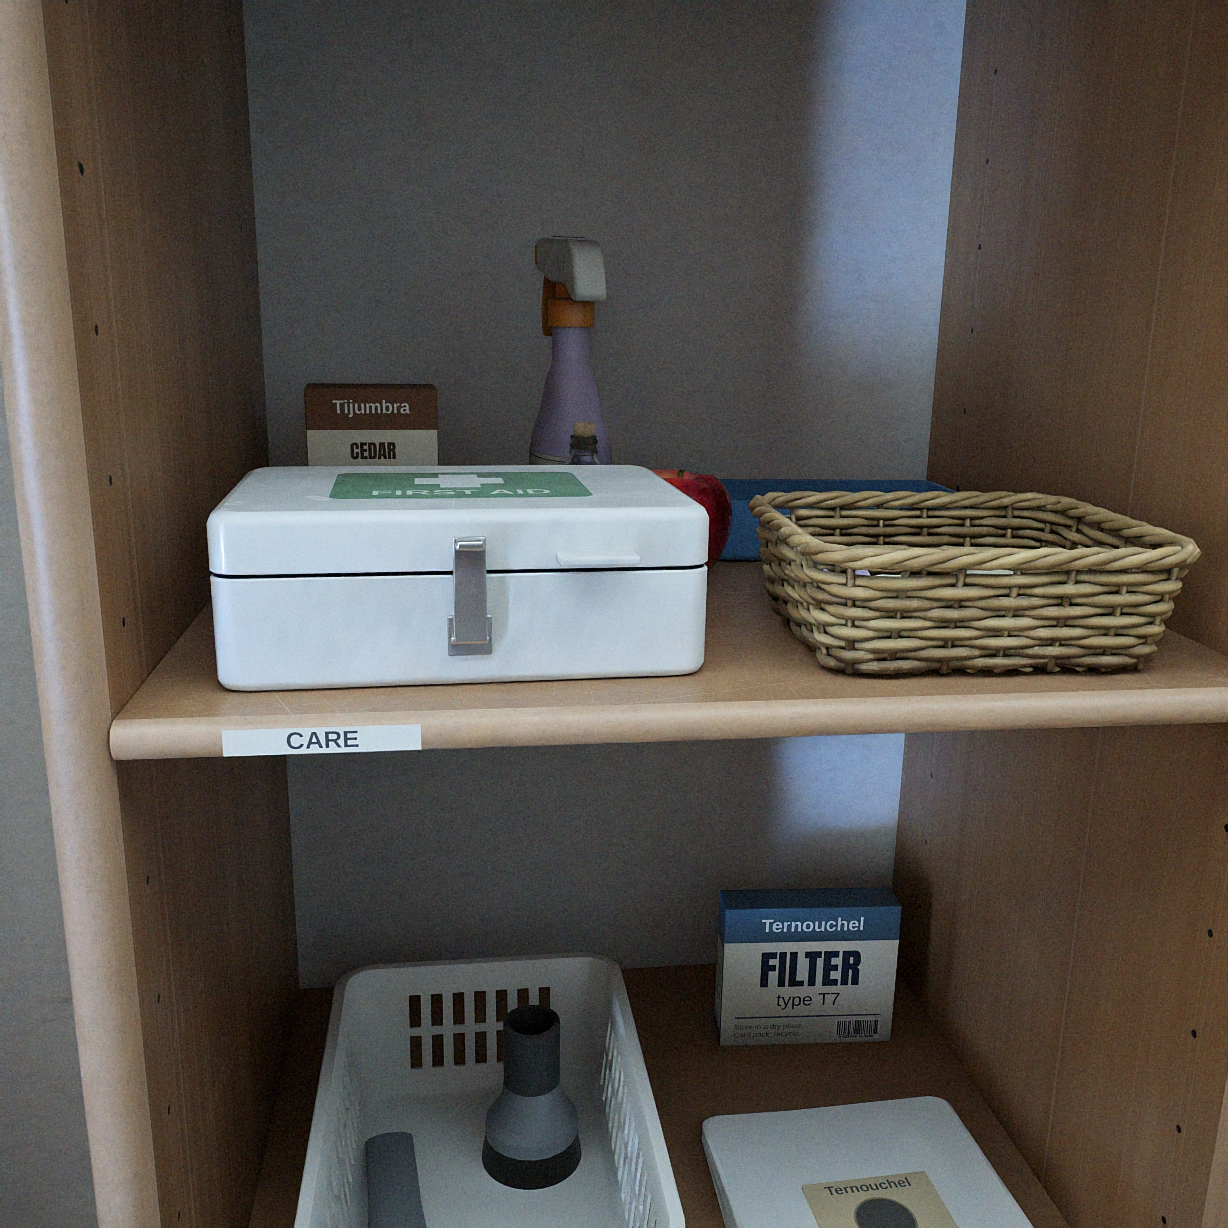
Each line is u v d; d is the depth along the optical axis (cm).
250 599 53.5
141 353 57.1
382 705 53.6
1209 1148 66.4
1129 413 73.0
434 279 95.4
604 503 57.2
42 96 44.1
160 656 59.7
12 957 104.9
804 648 63.9
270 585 53.5
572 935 112.3
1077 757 79.8
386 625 55.0
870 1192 80.4
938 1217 78.3
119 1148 54.8
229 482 78.9
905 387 103.3
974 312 94.3
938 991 103.9
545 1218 81.2
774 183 97.3
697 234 97.5
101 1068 53.6
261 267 93.4
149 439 58.3
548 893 110.9
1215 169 64.4
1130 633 59.1
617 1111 84.5
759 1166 83.1
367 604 54.5
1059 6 80.4
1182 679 59.7
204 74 73.2
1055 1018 83.4
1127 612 58.7
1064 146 80.1
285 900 100.6
